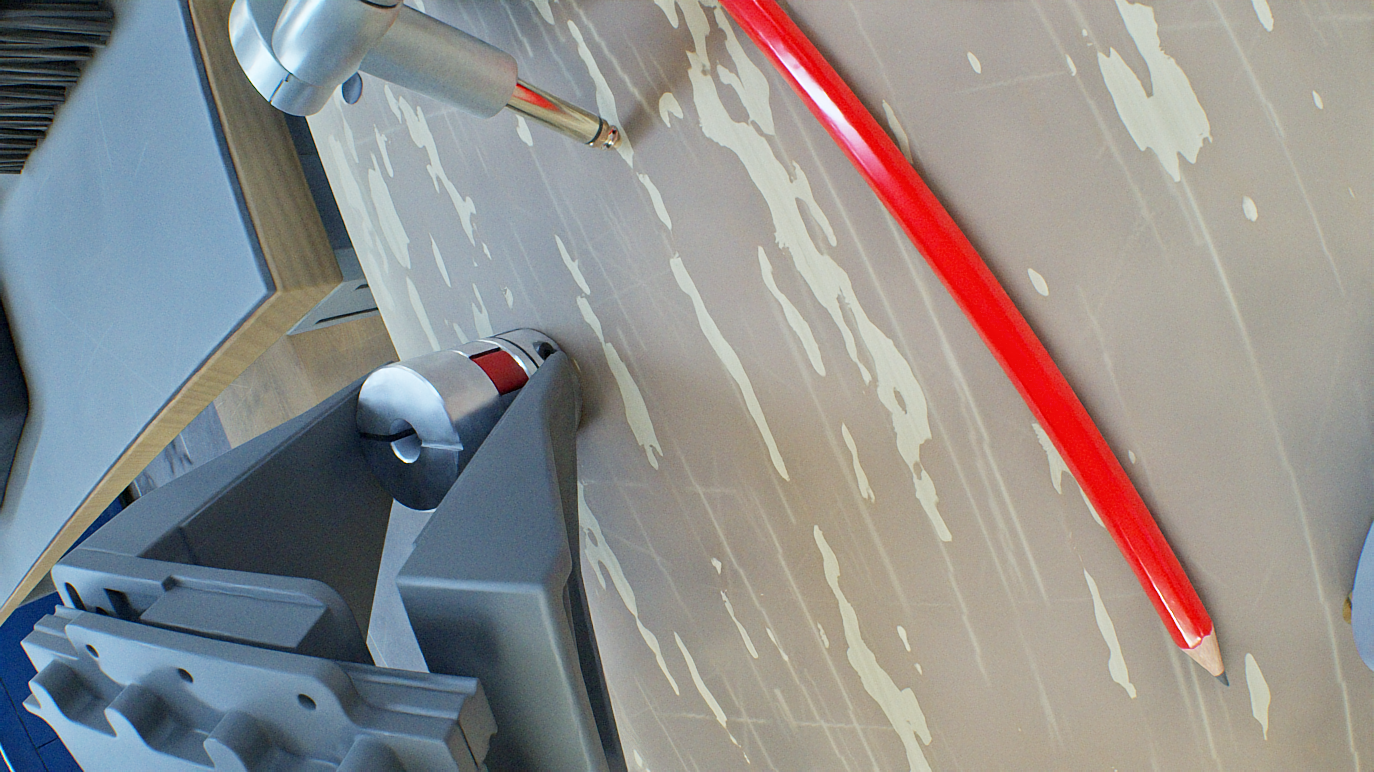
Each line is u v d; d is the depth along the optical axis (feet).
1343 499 0.347
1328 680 0.364
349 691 0.248
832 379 0.478
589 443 0.574
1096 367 0.404
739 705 0.566
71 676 0.281
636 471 0.560
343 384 3.395
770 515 0.518
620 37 0.492
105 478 1.039
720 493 0.532
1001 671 0.465
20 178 0.999
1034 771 0.467
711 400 0.520
